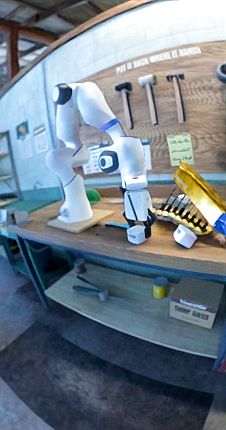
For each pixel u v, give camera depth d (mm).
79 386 803
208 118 856
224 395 559
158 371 849
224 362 598
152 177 1220
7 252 2023
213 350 742
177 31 688
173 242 613
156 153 1120
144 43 834
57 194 1827
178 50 746
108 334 1205
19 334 1226
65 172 854
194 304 916
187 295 978
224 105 771
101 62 1045
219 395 572
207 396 593
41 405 651
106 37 924
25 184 2112
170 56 791
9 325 1319
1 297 1707
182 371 808
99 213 1019
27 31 1542
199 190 591
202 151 955
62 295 1436
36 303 1606
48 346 1117
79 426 537
